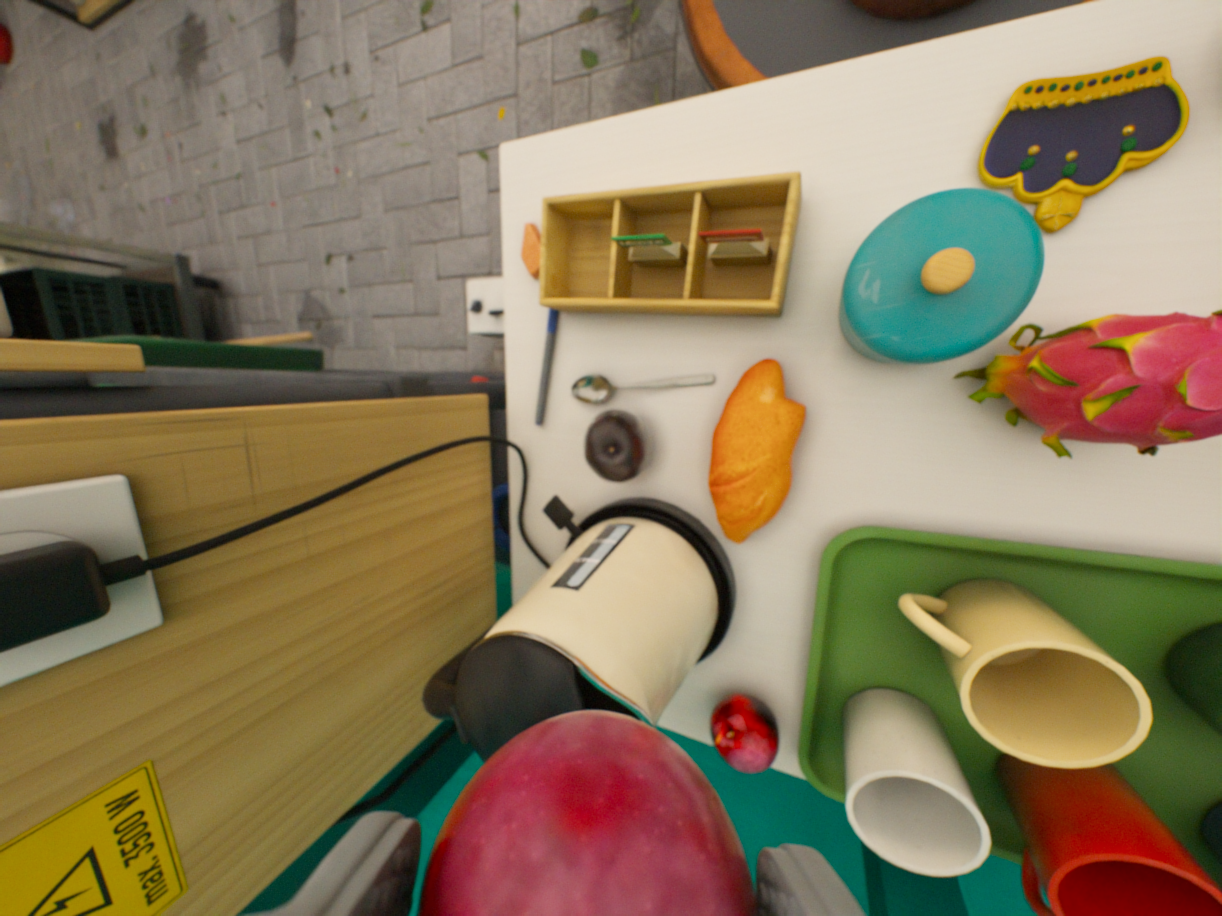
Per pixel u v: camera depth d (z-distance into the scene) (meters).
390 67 1.318
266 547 0.283
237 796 0.286
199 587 0.253
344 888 0.063
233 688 0.276
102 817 0.227
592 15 1.046
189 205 1.891
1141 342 0.219
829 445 0.353
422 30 1.251
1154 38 0.241
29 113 2.317
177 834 0.259
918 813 0.330
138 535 0.220
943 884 0.410
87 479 0.203
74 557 0.185
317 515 0.312
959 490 0.323
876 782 0.357
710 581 0.381
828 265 0.327
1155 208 0.254
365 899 0.063
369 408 0.338
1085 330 0.247
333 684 0.340
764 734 0.380
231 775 0.282
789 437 0.326
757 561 0.399
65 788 0.214
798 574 0.385
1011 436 0.303
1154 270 0.259
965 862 0.285
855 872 0.526
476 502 0.468
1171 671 0.285
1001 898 0.479
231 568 0.267
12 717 0.196
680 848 0.067
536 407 0.455
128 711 0.232
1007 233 0.219
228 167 1.729
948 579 0.335
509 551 0.844
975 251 0.224
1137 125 0.245
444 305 1.421
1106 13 0.246
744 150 0.335
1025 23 0.260
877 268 0.244
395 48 1.296
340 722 0.350
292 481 0.293
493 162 1.240
